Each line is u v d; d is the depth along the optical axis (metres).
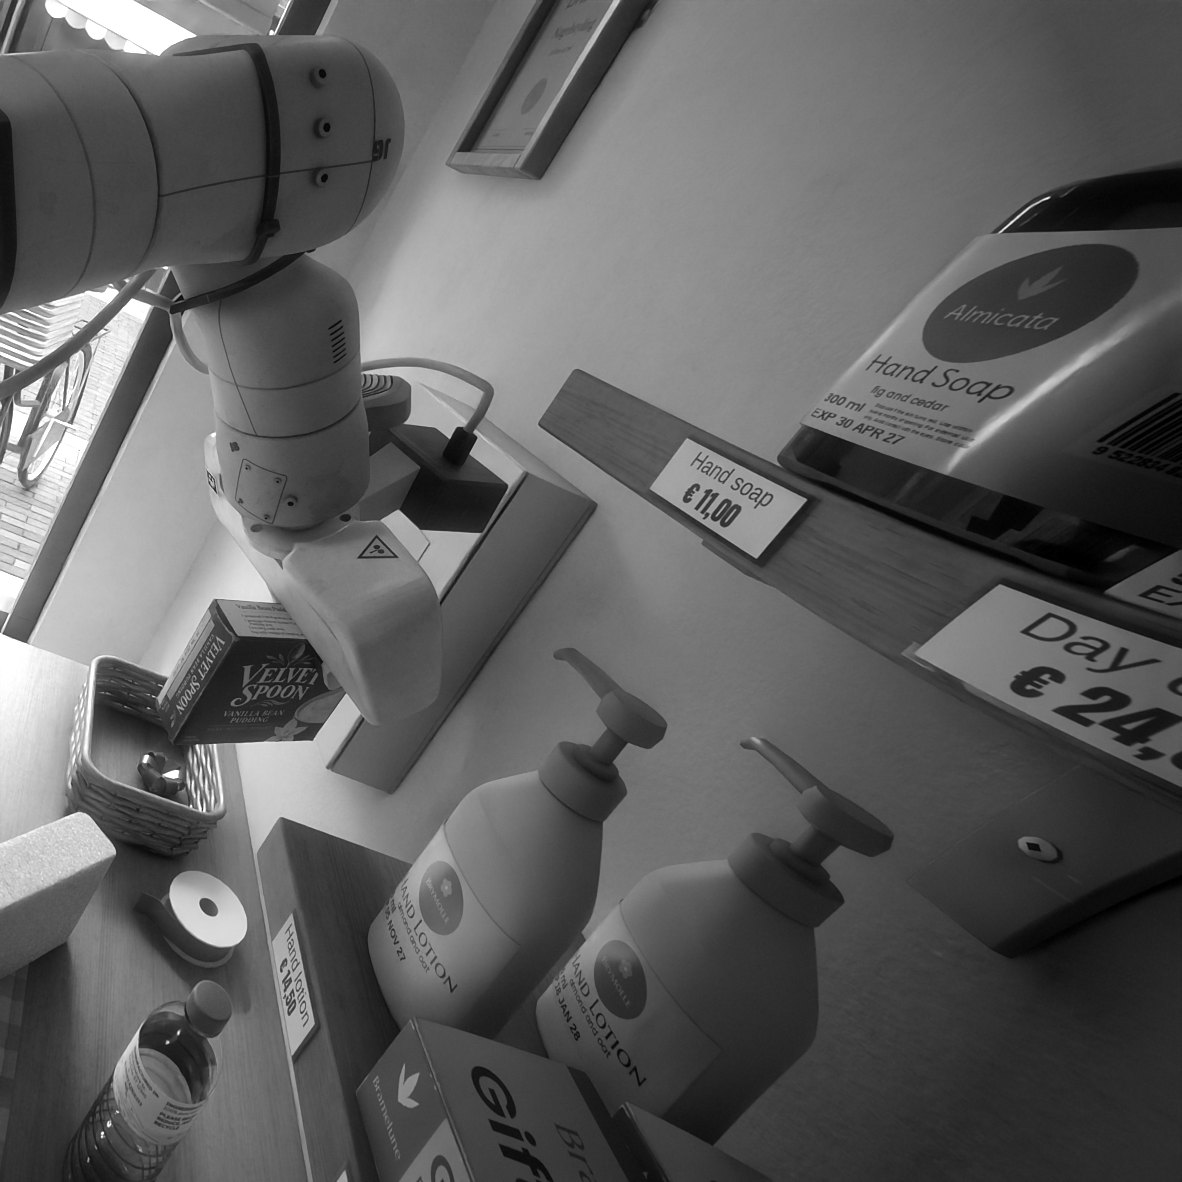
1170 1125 0.340
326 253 1.467
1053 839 0.359
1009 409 0.250
